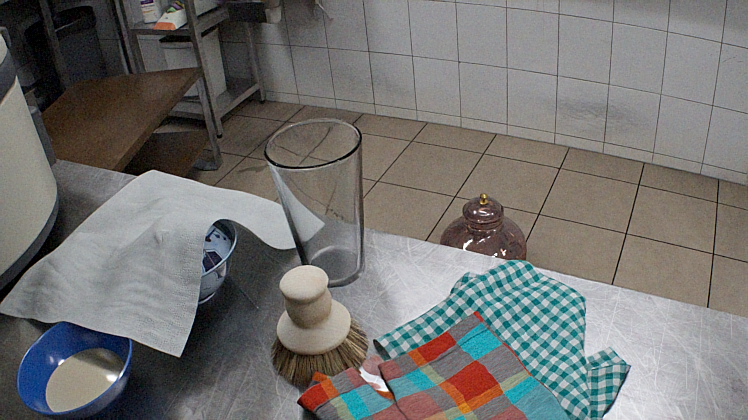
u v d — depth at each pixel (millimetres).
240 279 659
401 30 2508
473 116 2618
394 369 544
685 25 1983
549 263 1988
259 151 2668
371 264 660
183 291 566
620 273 1925
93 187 834
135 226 721
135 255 593
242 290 630
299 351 532
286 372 551
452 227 1889
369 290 631
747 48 1920
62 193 832
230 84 2957
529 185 2319
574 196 2247
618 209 2171
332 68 2771
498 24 2313
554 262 1990
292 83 2919
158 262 574
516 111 2514
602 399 499
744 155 2163
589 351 547
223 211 751
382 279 642
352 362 559
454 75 2536
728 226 2053
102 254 653
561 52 2271
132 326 549
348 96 2830
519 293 583
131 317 555
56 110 2216
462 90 2564
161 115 2074
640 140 2342
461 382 517
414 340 561
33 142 702
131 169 2344
